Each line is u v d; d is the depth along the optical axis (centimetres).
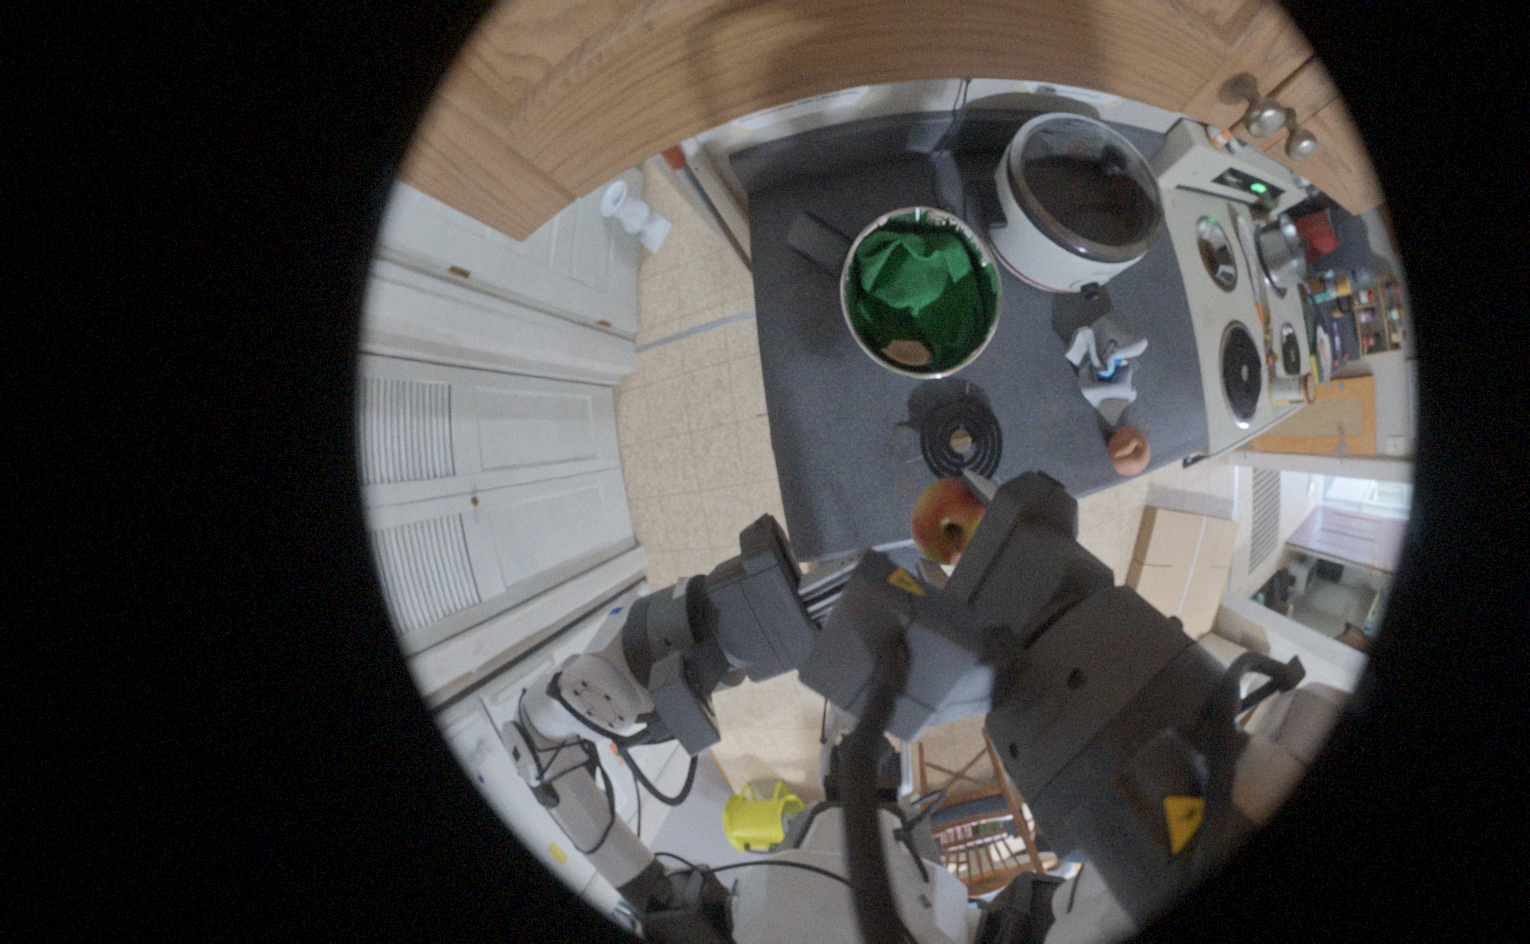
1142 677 7.1
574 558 101.5
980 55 10.0
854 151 53.9
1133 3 6.0
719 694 144.6
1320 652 52.6
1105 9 6.7
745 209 65.6
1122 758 5.6
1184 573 135.9
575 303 102.6
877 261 49.6
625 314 138.1
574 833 10.8
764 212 58.3
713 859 138.0
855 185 58.4
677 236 151.2
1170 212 58.5
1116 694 7.2
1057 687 8.7
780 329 57.7
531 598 72.9
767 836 104.9
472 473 57.8
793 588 22.6
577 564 101.8
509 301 69.4
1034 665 9.9
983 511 24.0
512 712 39.7
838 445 57.2
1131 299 57.9
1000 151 58.2
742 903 14.4
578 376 118.2
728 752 143.2
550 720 16.5
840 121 48.3
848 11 7.6
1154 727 5.6
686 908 10.7
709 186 52.3
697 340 149.7
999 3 7.5
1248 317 57.9
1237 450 139.5
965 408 55.8
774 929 11.2
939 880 19.3
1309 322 57.1
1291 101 5.8
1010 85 43.1
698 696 13.9
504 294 66.8
